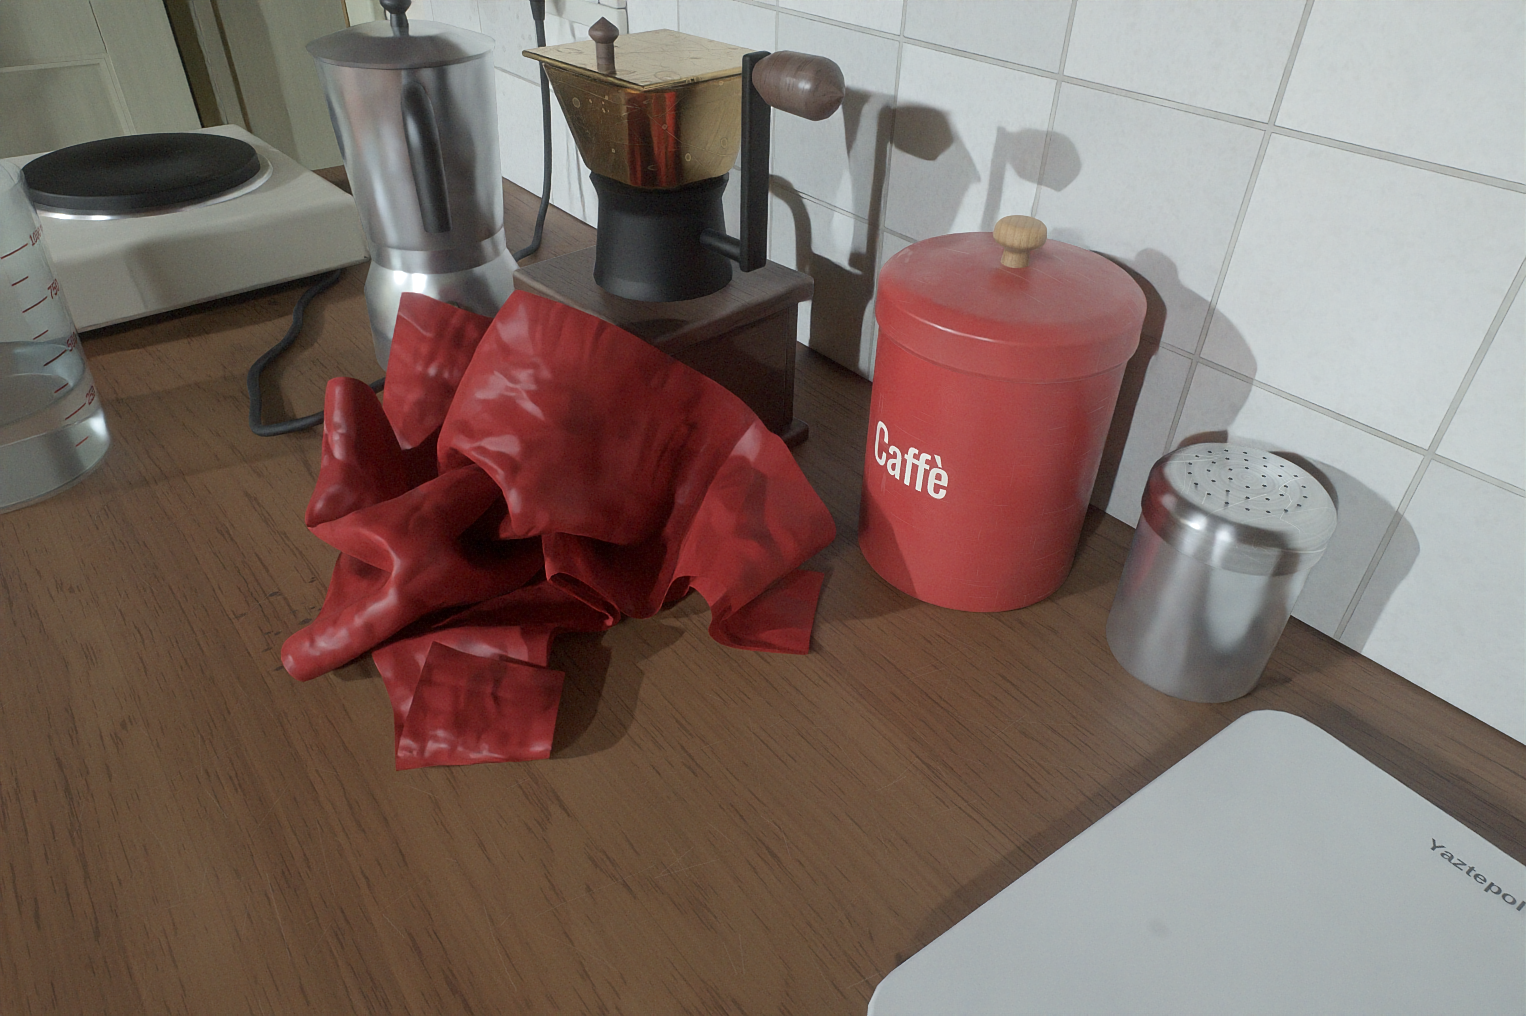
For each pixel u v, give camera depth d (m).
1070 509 0.426
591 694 0.402
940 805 0.362
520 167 0.892
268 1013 0.295
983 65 0.474
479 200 0.559
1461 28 0.326
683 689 0.406
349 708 0.393
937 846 0.348
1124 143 0.432
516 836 0.347
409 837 0.345
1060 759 0.381
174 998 0.298
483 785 0.364
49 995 0.298
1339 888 0.319
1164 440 0.470
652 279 0.471
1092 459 0.417
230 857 0.337
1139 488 0.491
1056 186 0.466
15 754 0.370
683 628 0.435
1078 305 0.378
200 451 0.539
